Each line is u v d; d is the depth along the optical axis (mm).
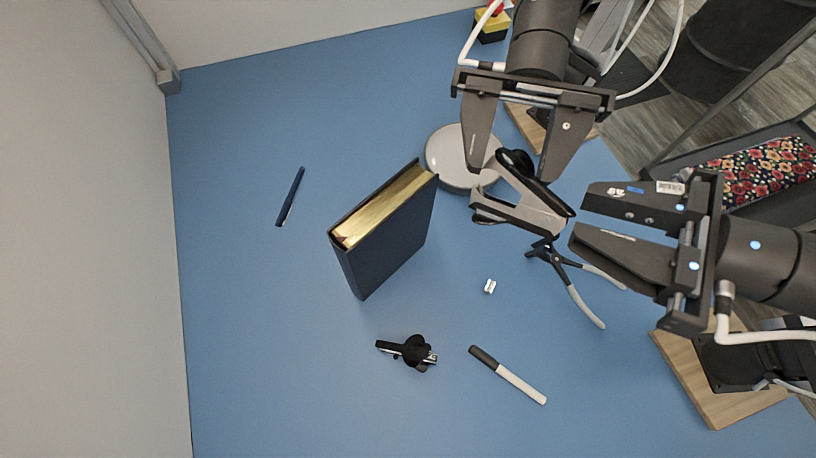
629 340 571
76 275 389
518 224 326
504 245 643
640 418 522
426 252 635
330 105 788
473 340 569
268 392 532
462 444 505
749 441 511
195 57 818
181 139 742
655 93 1828
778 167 1333
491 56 865
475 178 697
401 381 541
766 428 518
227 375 542
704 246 254
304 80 822
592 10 2119
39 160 388
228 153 727
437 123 769
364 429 512
